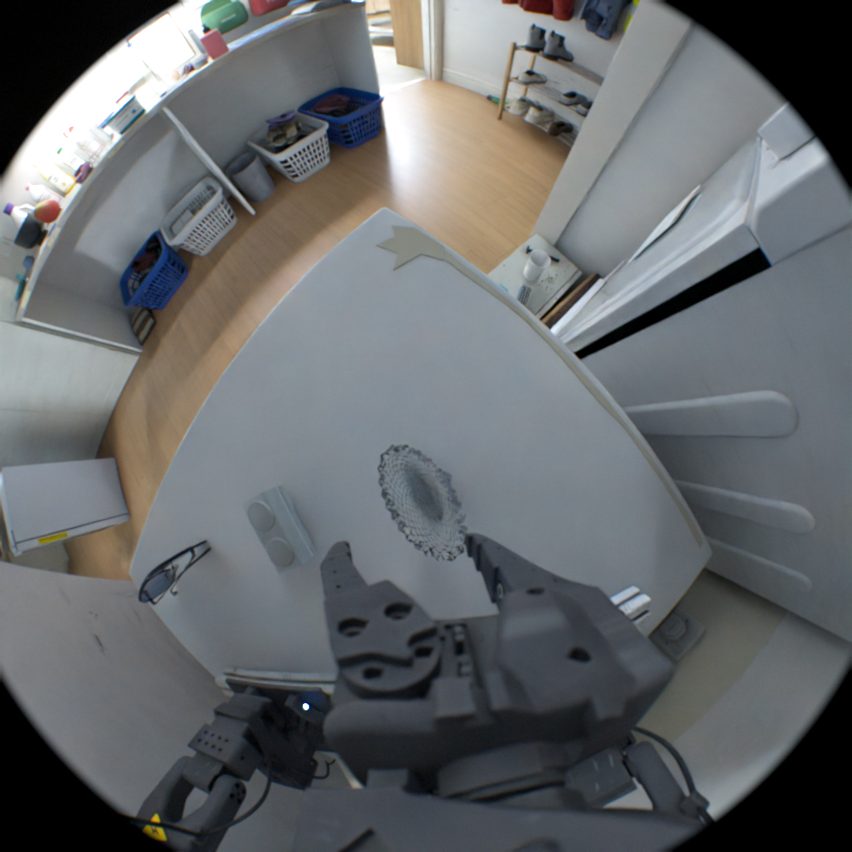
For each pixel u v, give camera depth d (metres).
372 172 1.069
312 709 0.161
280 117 0.689
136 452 1.120
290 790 0.209
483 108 1.046
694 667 0.210
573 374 0.195
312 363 0.203
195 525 0.208
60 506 0.619
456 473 0.198
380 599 0.051
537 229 0.769
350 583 0.076
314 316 0.203
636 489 0.191
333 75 0.728
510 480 0.196
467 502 0.197
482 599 0.196
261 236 1.090
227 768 0.063
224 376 0.206
